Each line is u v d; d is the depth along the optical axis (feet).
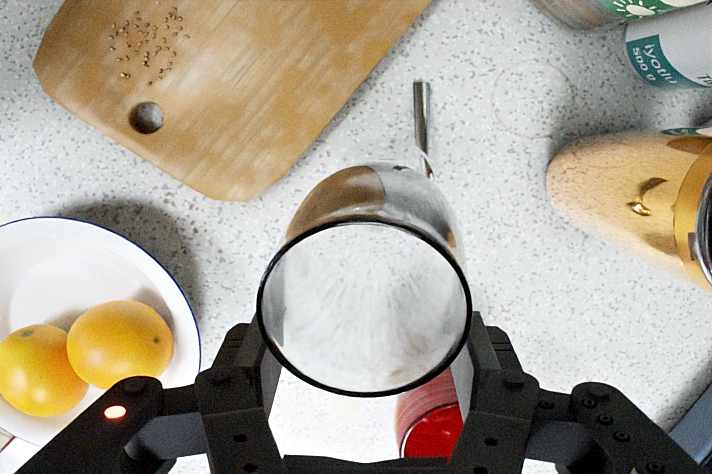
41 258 1.276
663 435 0.366
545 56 1.281
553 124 1.312
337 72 1.214
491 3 1.251
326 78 1.215
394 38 1.207
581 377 1.441
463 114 1.296
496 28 1.263
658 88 1.299
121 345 1.113
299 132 1.234
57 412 1.194
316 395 1.402
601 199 1.008
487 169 1.323
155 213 1.297
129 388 0.420
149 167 1.276
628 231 0.926
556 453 0.425
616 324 1.419
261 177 1.247
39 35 1.202
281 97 1.217
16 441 2.038
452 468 0.325
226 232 1.315
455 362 0.564
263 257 1.331
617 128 1.322
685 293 1.416
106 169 1.271
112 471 0.368
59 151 1.256
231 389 0.432
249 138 1.230
